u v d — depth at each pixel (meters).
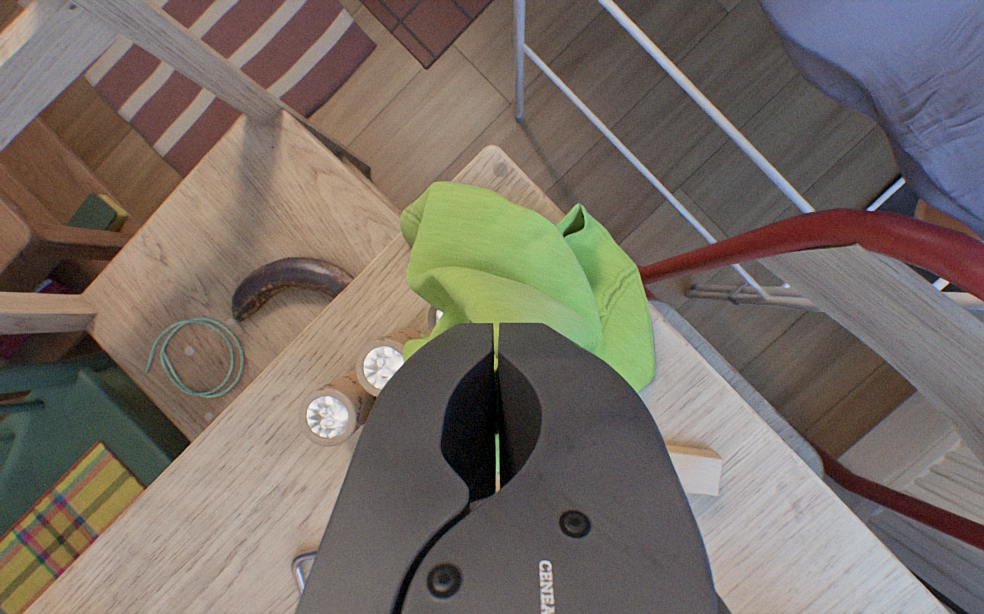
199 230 0.632
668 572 0.073
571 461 0.092
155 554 0.344
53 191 0.978
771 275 1.031
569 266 0.260
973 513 0.720
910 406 1.009
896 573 0.313
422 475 0.090
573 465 0.091
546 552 0.076
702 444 0.316
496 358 0.187
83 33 0.397
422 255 0.255
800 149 1.012
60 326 0.613
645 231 1.041
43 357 1.001
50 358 1.000
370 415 0.106
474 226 0.252
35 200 0.789
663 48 1.016
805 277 0.348
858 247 0.264
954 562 0.691
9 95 0.398
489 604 0.069
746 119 1.015
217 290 0.635
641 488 0.087
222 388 0.643
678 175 1.030
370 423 0.103
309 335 0.327
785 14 0.278
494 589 0.071
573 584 0.072
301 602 0.070
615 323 0.296
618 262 0.309
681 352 0.313
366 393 0.294
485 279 0.214
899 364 0.371
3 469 0.670
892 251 0.251
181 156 1.083
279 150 0.619
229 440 0.336
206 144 1.079
